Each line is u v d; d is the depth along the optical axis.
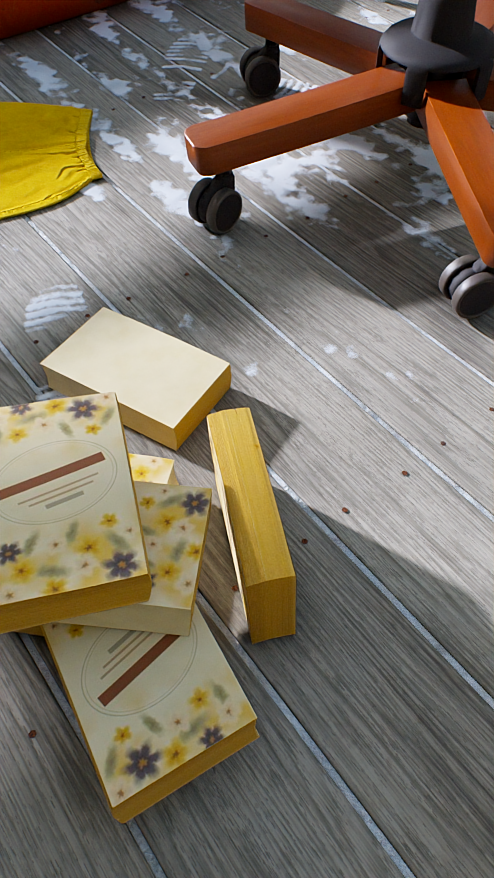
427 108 0.957
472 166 0.866
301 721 0.591
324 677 0.612
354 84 0.978
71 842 0.539
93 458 0.552
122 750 0.499
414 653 0.626
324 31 1.081
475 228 0.838
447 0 0.915
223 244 0.989
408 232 1.007
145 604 0.520
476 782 0.565
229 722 0.510
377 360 0.850
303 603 0.654
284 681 0.610
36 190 1.053
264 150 0.941
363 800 0.556
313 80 1.276
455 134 0.904
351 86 0.975
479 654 0.627
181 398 0.755
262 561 0.555
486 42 0.958
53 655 0.544
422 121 0.979
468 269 0.870
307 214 1.033
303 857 0.533
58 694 0.607
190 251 0.984
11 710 0.596
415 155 1.130
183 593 0.527
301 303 0.914
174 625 0.542
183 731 0.506
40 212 1.030
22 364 0.842
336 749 0.577
